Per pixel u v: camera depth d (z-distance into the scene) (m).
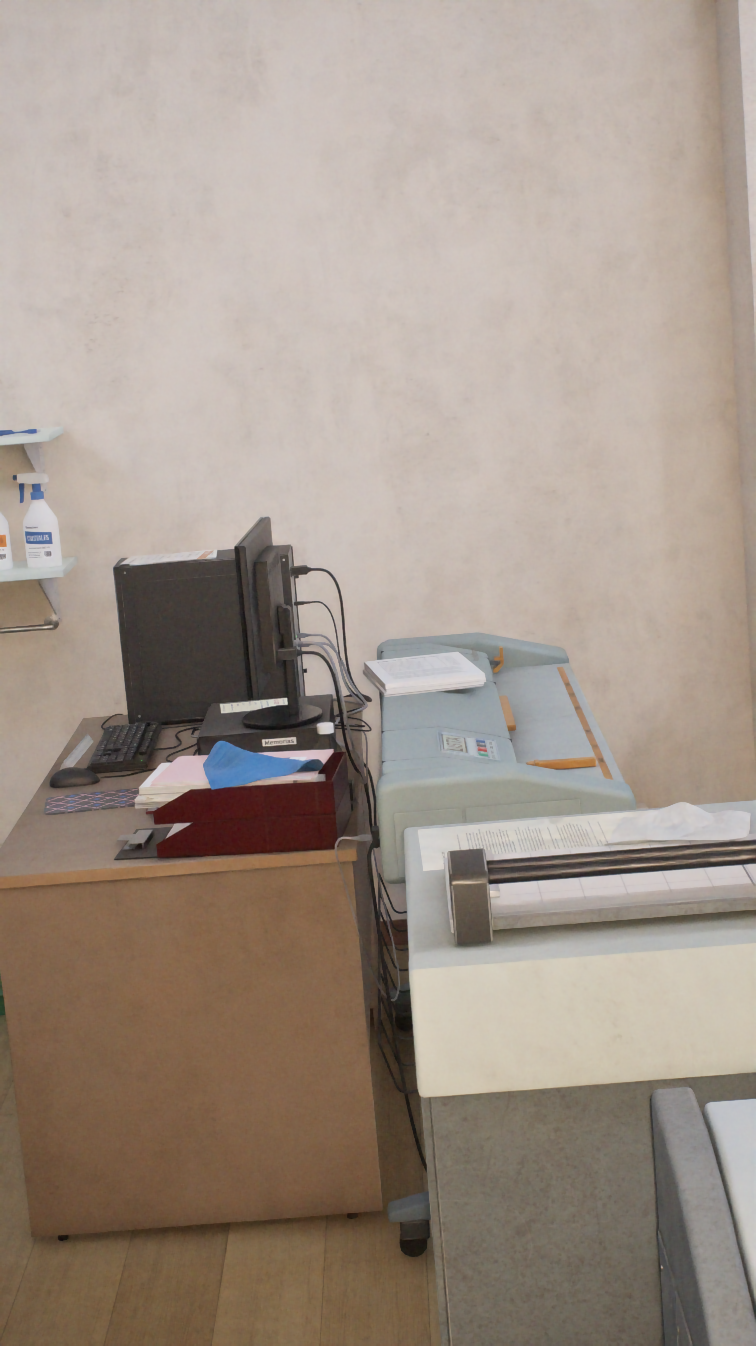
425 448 5.978
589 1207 2.548
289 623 4.805
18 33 5.791
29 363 5.942
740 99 5.496
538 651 5.400
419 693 4.773
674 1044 2.425
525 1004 2.448
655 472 5.987
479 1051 2.432
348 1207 4.461
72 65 5.805
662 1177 2.209
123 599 5.583
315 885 4.343
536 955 2.481
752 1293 1.979
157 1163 4.446
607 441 5.973
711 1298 1.946
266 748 4.765
